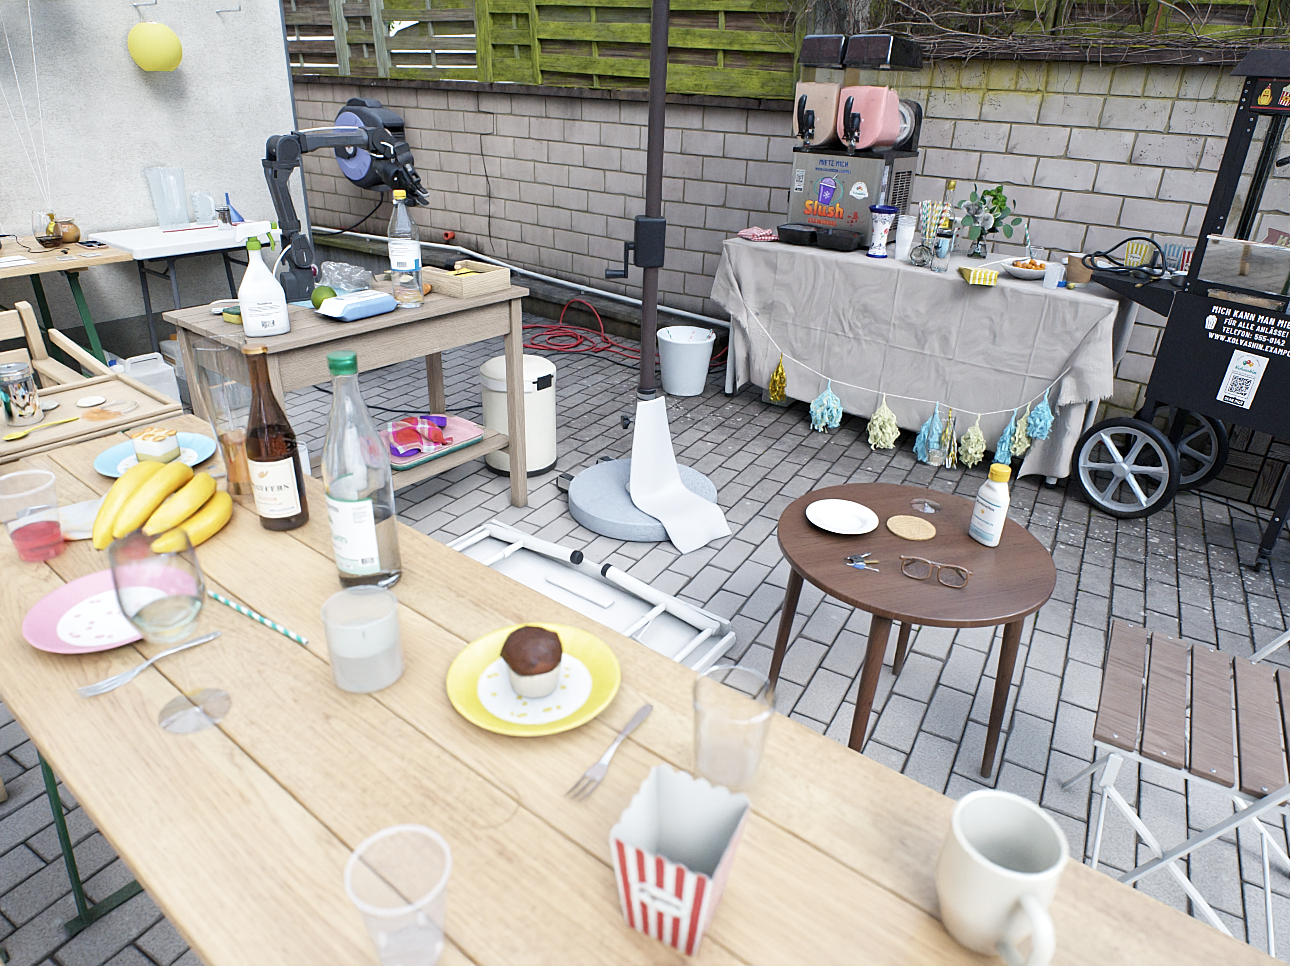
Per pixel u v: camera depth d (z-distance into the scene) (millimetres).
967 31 3463
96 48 3174
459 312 2365
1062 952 595
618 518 2629
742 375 3798
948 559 1583
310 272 2289
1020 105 3388
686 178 4533
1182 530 2830
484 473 3067
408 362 4254
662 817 634
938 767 1783
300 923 598
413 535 1126
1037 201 3470
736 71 4230
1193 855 1579
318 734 776
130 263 3518
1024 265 3018
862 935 605
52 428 1408
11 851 1496
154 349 3595
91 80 3195
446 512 2783
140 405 1520
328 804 700
